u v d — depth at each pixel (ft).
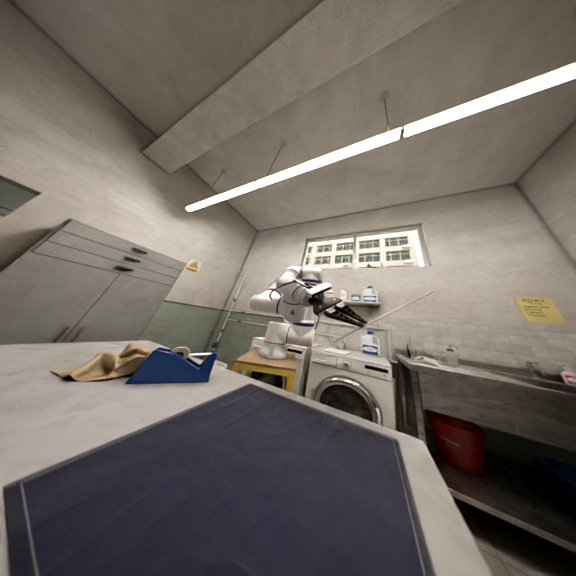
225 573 0.385
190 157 5.939
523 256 5.073
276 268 9.375
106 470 0.578
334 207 8.897
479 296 5.004
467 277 5.385
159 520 0.463
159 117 5.771
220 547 0.427
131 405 0.965
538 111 4.410
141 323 4.890
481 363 4.238
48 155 4.262
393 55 3.845
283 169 7.092
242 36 3.868
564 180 4.751
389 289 6.203
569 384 3.456
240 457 0.707
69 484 0.520
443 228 6.580
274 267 9.488
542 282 4.599
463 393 2.920
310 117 5.198
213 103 4.317
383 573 0.420
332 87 4.487
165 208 6.725
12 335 3.116
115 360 1.340
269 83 3.813
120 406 0.942
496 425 2.609
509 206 5.996
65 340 3.661
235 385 1.439
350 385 3.511
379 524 0.527
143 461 0.630
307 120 5.284
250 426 0.917
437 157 5.829
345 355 4.068
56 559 0.371
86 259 3.945
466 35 3.475
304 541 0.461
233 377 1.618
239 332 8.061
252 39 3.891
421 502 0.622
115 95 5.319
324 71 3.522
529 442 3.425
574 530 2.147
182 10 3.637
